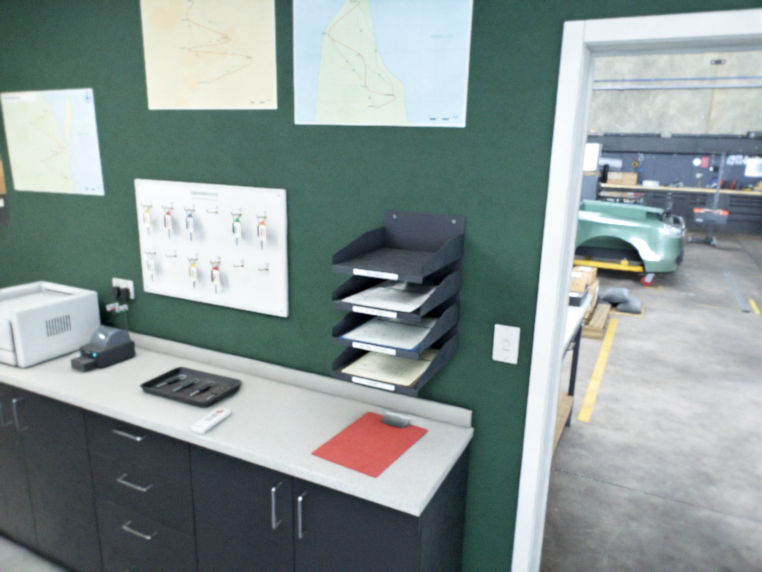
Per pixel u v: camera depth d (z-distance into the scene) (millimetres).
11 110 2503
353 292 1677
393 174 1771
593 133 13973
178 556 1956
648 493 3026
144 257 2316
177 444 1829
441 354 1665
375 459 1622
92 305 2414
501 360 1740
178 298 2305
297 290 2033
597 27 1429
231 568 1846
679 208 13252
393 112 1724
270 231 2008
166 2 2008
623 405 4053
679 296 7117
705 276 8290
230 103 1983
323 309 2001
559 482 3101
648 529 2737
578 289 5504
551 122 1535
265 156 1967
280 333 2111
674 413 3950
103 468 2037
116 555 2121
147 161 2215
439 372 1853
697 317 6240
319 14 1761
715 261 9439
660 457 3381
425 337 1521
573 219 1669
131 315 2453
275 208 1977
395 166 1762
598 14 1431
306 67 1821
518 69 1542
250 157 1996
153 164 2205
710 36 1340
